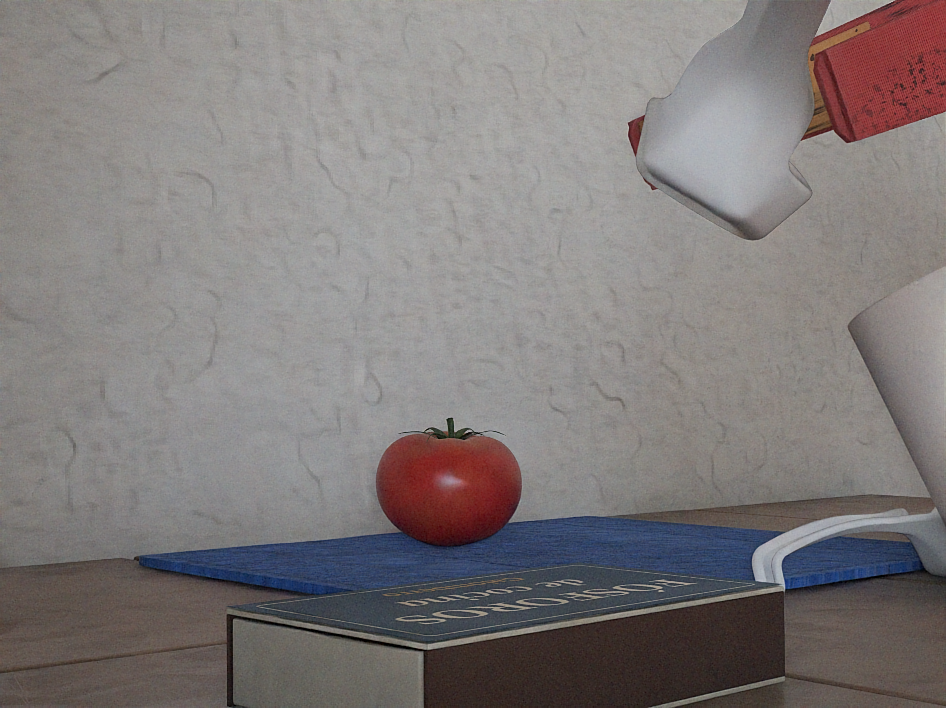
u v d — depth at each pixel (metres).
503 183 0.768
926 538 0.521
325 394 0.697
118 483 0.631
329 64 0.703
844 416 0.938
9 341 0.603
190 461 0.652
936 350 0.471
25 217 0.608
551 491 0.783
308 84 0.695
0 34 0.604
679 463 0.844
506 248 0.768
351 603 0.327
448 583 0.359
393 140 0.725
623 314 0.819
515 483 0.604
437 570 0.536
